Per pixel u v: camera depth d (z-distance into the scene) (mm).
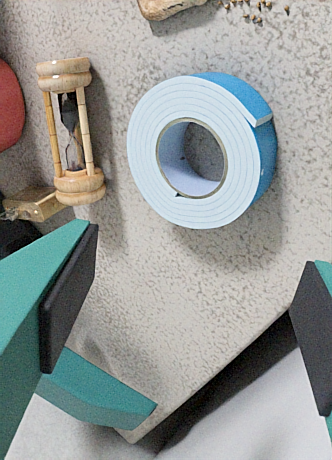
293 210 202
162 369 327
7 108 270
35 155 306
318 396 65
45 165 303
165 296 286
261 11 167
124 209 273
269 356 338
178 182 214
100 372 318
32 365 59
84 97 229
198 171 226
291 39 165
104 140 257
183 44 197
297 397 190
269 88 182
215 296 258
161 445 457
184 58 200
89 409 305
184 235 252
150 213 261
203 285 260
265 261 225
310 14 156
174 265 268
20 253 68
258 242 222
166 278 278
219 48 187
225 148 183
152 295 294
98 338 365
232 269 241
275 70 176
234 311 254
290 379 226
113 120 245
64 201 252
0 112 265
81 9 222
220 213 200
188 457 290
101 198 282
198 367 299
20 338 52
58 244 74
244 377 364
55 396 313
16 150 318
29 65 268
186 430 404
